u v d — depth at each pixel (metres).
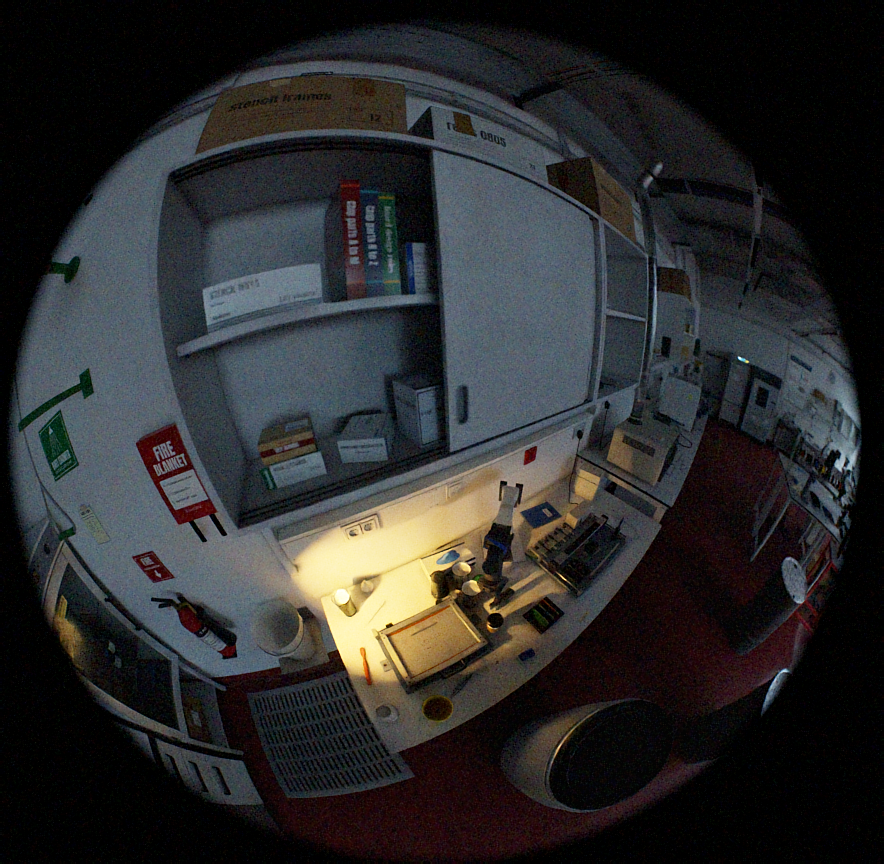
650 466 1.273
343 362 0.701
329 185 0.396
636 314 1.016
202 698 0.615
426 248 0.465
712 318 3.535
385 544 1.097
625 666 0.976
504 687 0.646
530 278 0.539
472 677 0.700
